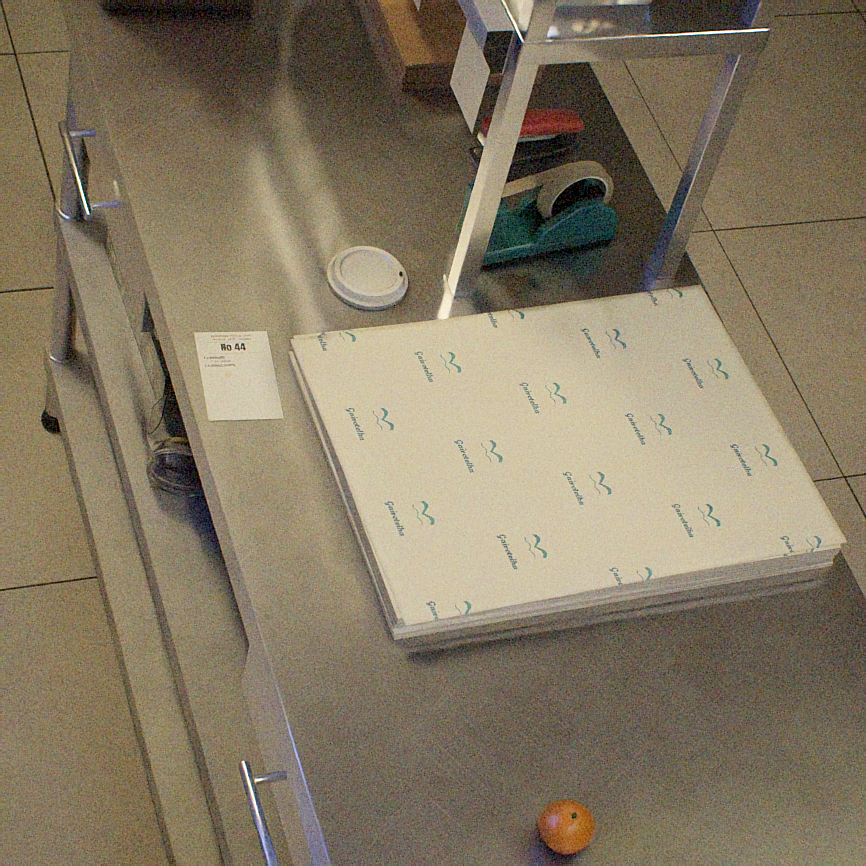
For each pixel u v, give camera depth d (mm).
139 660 2845
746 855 1946
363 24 2644
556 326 2305
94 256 2906
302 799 1922
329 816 1890
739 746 2026
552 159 2543
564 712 2013
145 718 2787
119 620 2882
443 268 2382
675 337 2329
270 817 2382
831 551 2172
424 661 2021
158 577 2571
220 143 2449
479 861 1889
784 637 2124
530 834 1917
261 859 2345
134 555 2959
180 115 2468
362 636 2027
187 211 2365
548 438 2194
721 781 1995
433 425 2176
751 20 2155
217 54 2552
